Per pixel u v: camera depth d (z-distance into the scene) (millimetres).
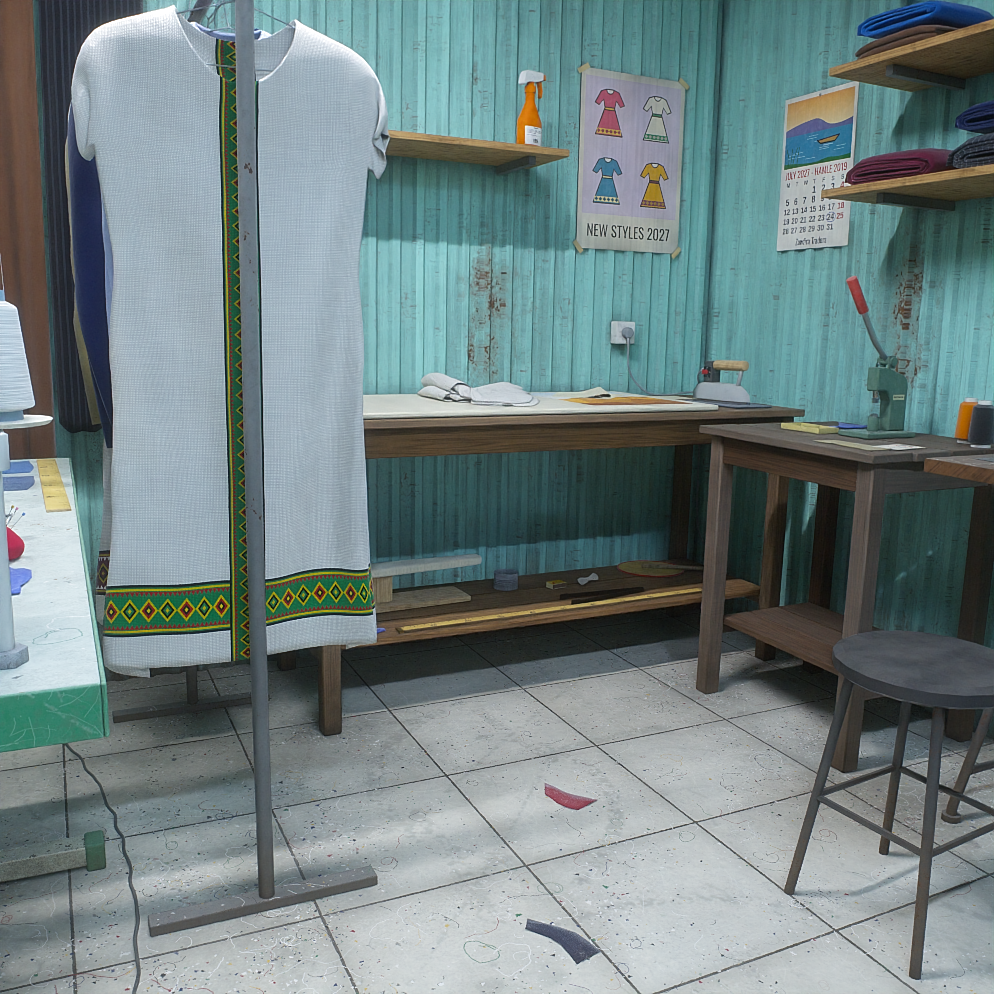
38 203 2261
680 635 3159
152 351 1475
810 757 2265
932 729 1470
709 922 1622
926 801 1473
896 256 2567
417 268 2822
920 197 2316
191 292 1482
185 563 1537
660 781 2134
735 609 3269
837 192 2344
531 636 3121
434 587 2883
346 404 1609
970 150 2042
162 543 1513
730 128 3153
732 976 1484
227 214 1470
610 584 2959
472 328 2942
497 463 3060
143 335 1461
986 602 2299
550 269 3011
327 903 1656
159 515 1504
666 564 3202
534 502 3144
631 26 2997
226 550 1576
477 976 1475
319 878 1697
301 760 2201
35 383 2322
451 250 2869
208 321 1493
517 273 2975
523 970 1492
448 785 2098
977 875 1769
